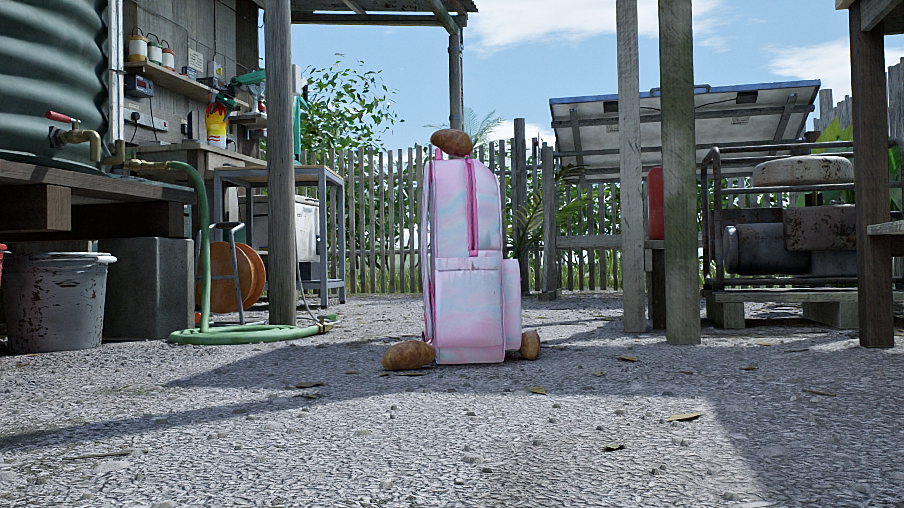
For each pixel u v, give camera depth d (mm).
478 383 1279
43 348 1952
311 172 3837
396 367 1456
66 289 1968
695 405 1042
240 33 5472
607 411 1012
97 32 2097
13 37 1779
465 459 765
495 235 1531
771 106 4142
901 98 3374
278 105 2568
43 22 1842
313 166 3836
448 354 1507
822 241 2239
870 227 1661
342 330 2465
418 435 889
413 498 646
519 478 700
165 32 4563
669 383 1238
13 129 1755
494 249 1527
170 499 657
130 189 2140
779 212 2549
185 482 709
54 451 846
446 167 1566
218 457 803
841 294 2173
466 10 5489
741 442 822
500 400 1112
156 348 1952
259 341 2079
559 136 4589
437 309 1501
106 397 1212
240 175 3847
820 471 703
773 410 995
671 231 1844
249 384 1302
